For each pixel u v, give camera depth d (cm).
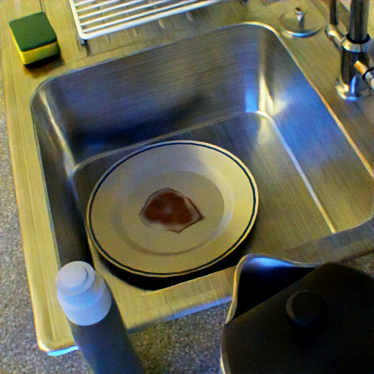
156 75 97.4
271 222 91.5
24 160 81.5
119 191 97.1
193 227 92.1
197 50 96.3
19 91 91.2
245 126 104.9
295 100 91.9
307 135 90.7
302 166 96.4
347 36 78.4
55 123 96.5
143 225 93.5
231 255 88.6
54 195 82.1
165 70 97.2
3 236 73.9
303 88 87.4
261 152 100.6
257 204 91.2
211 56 97.8
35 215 75.1
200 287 65.7
